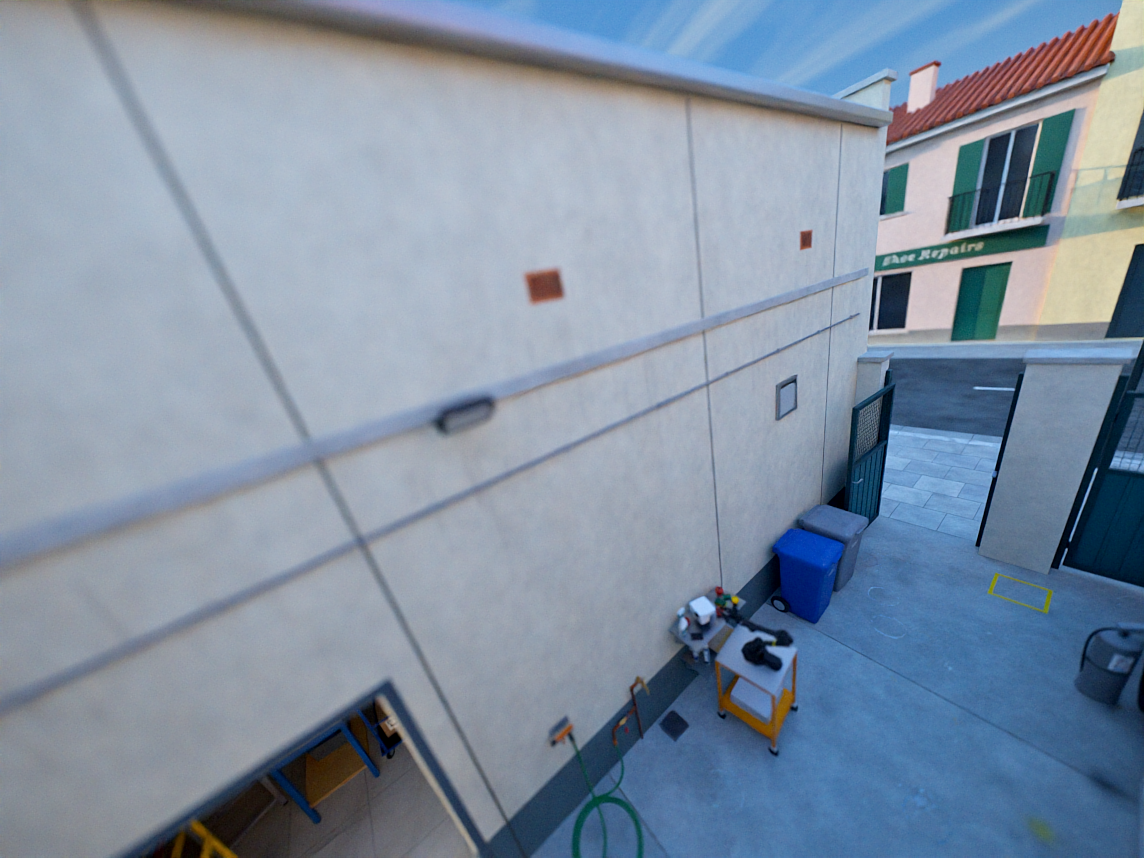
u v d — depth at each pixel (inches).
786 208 117.54
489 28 55.40
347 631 63.95
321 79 48.63
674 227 90.74
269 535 54.82
